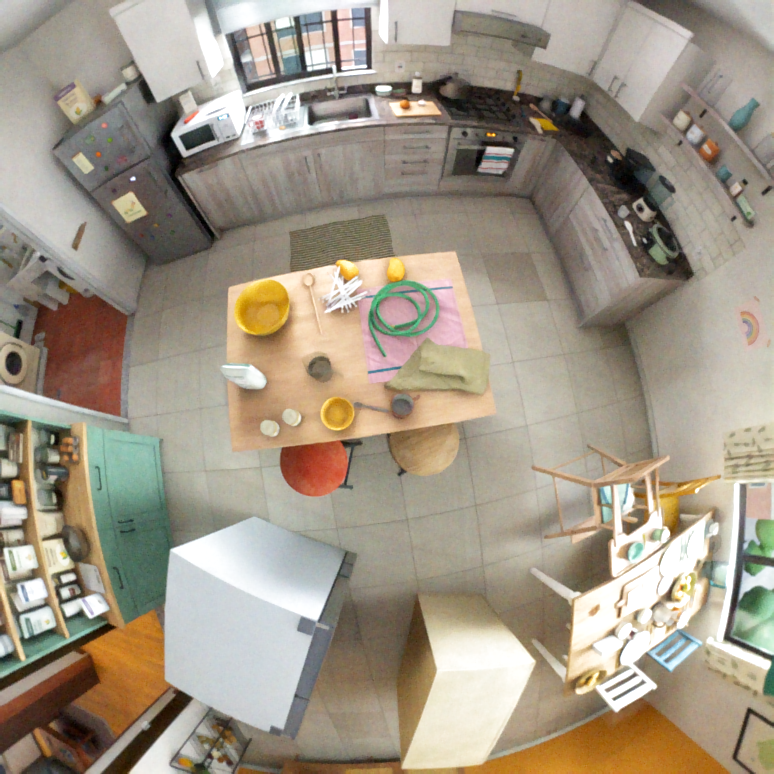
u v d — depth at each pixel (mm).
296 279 1336
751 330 936
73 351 2194
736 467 1002
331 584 1291
